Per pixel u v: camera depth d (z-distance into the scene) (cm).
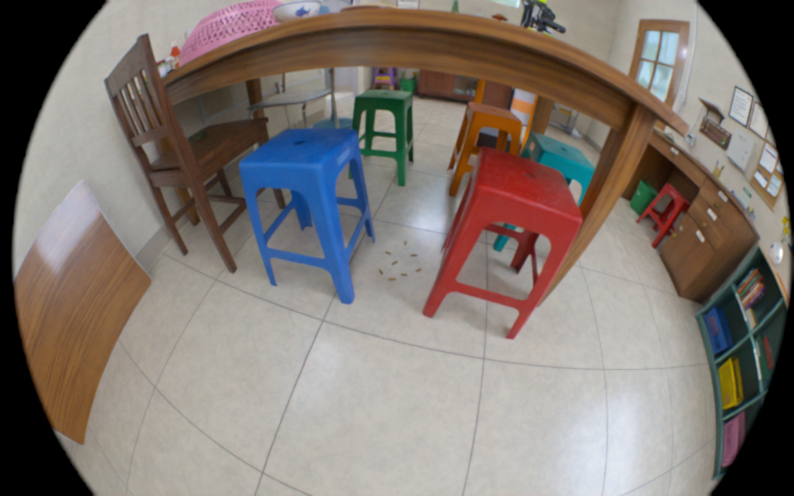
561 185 47.2
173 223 71.1
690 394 39.5
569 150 70.3
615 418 45.5
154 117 33.4
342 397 54.7
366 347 65.1
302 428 47.4
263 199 110.3
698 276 64.0
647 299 79.5
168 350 52.3
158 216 76.4
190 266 77.6
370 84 295.6
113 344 42.8
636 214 140.0
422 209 109.7
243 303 70.1
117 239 48.6
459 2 196.4
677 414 36.4
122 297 51.1
